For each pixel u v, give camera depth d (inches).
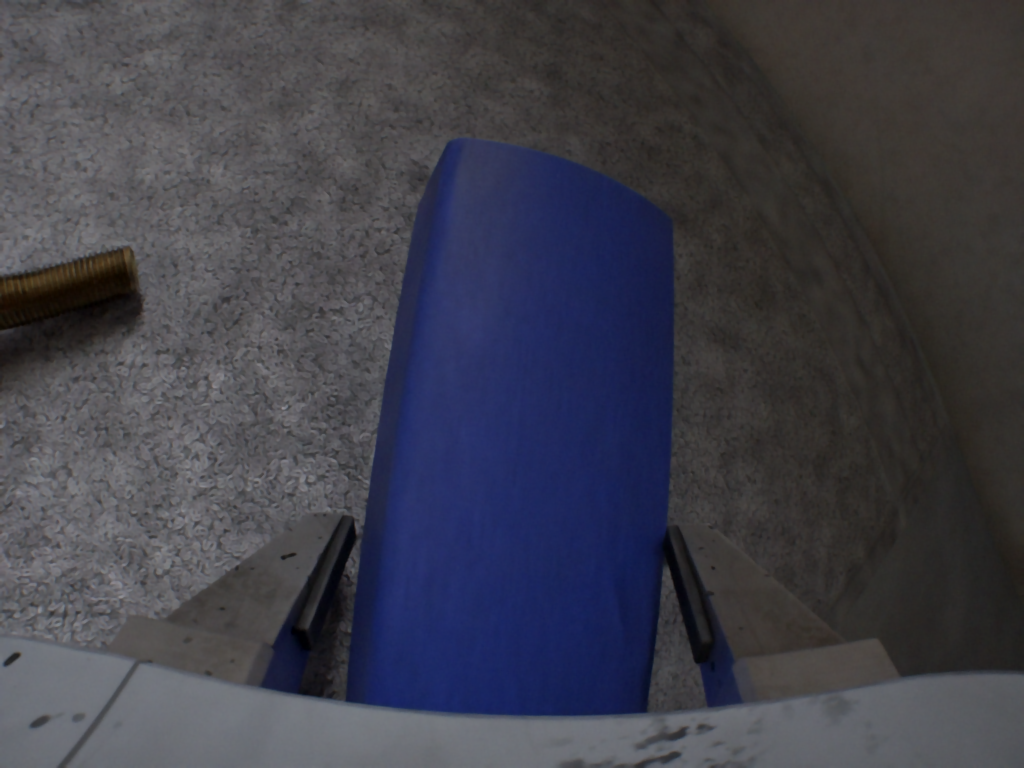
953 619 7.55
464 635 3.29
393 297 5.04
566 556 3.62
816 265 7.38
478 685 3.24
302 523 3.92
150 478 3.98
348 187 5.11
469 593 3.36
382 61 5.58
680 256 6.37
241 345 4.48
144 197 4.39
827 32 8.08
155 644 2.47
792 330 6.84
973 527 8.29
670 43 7.46
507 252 3.96
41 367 3.78
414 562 3.36
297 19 5.33
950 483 8.17
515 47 6.29
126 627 2.54
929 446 7.78
